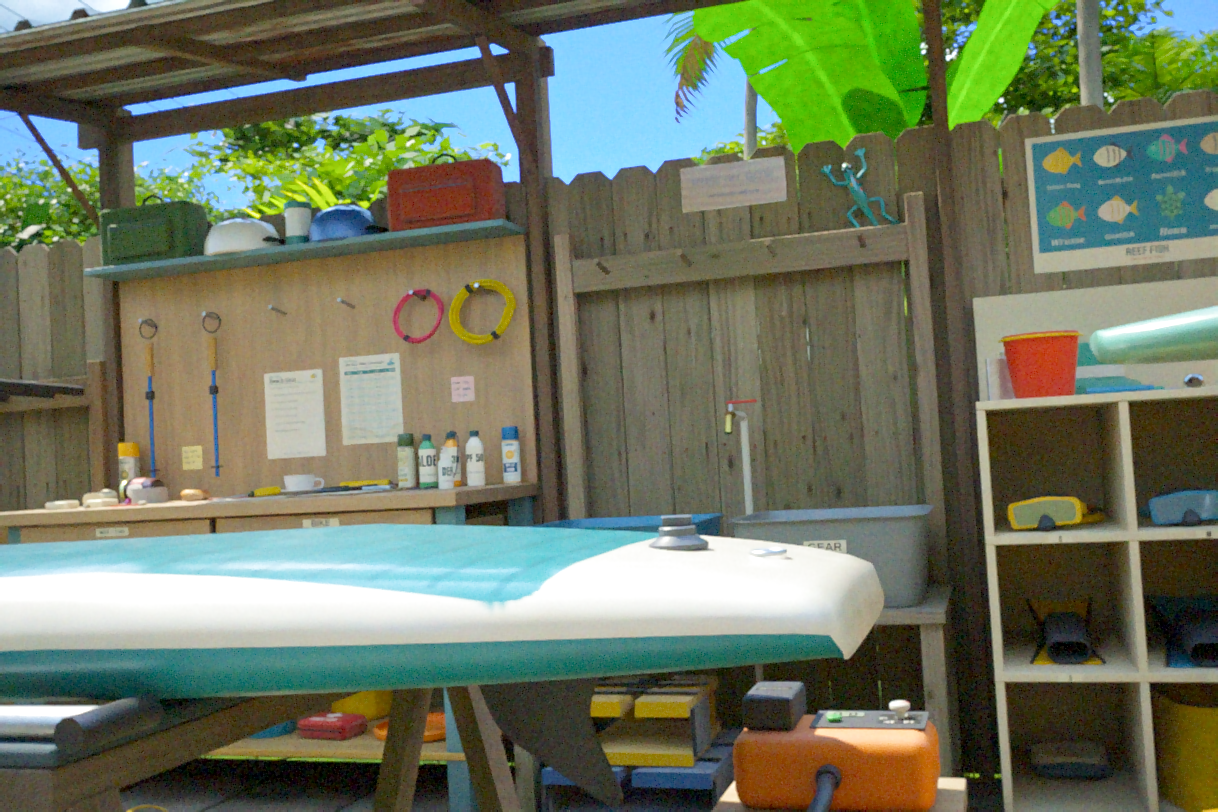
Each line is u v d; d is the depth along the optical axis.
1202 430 3.137
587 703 1.374
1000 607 3.025
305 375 3.938
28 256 4.339
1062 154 3.284
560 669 1.069
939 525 3.292
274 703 1.376
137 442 4.133
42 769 1.058
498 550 1.297
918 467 3.382
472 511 3.738
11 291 4.357
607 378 3.666
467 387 3.764
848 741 1.557
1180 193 3.193
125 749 1.143
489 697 1.410
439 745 3.248
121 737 1.068
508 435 3.638
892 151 3.425
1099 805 2.732
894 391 3.406
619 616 1.069
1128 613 2.734
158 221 3.941
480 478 3.583
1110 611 3.193
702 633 1.067
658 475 3.609
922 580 2.920
